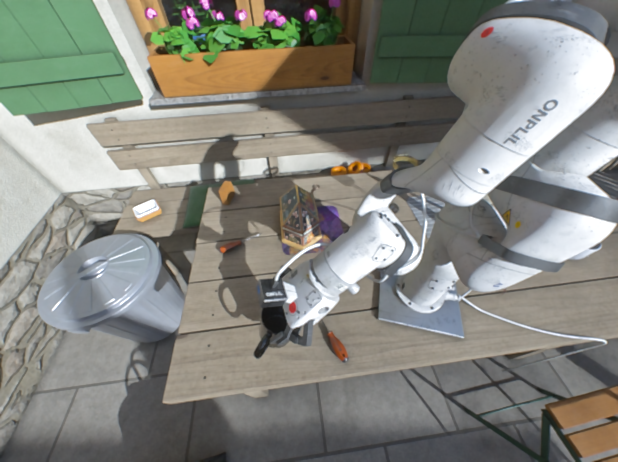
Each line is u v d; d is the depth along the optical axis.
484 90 0.235
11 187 1.168
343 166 1.530
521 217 0.301
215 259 0.738
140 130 1.155
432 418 1.069
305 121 1.221
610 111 0.245
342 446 1.016
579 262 0.704
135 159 1.267
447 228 0.421
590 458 0.977
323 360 0.553
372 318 0.612
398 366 0.542
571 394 1.115
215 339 0.587
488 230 0.369
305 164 1.483
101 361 1.247
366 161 1.522
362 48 1.099
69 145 1.218
